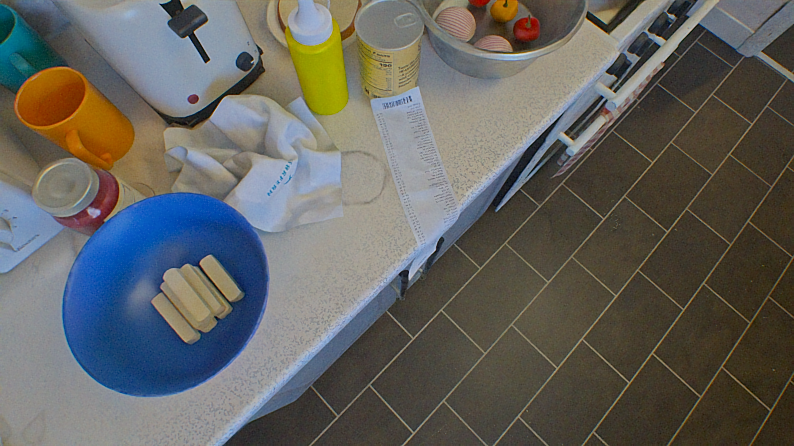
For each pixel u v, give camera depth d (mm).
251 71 542
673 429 1273
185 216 454
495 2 593
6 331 454
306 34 423
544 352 1339
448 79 580
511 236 1464
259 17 607
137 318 447
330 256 493
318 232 502
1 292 468
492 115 563
